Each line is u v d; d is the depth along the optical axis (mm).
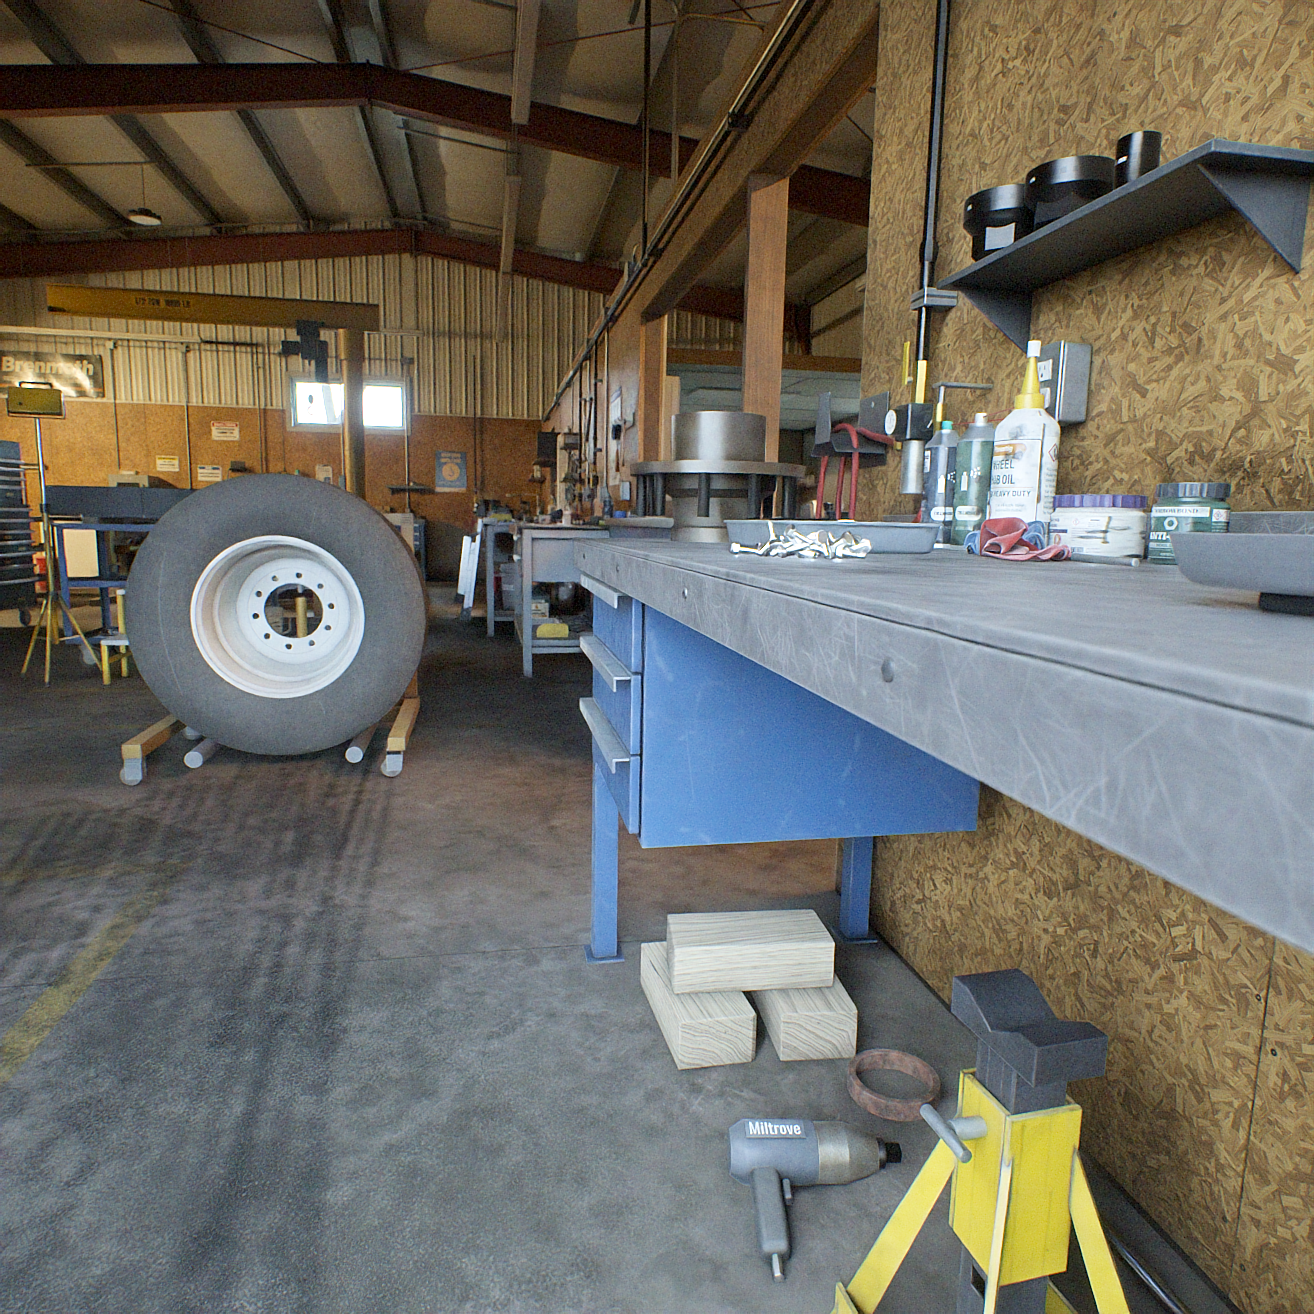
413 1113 1390
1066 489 1355
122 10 7087
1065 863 1365
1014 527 1017
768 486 1591
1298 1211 977
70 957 1854
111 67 7621
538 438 9976
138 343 12202
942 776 1410
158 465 12458
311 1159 1286
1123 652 258
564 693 4777
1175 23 1134
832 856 2502
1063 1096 859
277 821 2699
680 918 1692
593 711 1646
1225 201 1025
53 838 2523
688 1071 1510
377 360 12821
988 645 328
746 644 625
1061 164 1167
